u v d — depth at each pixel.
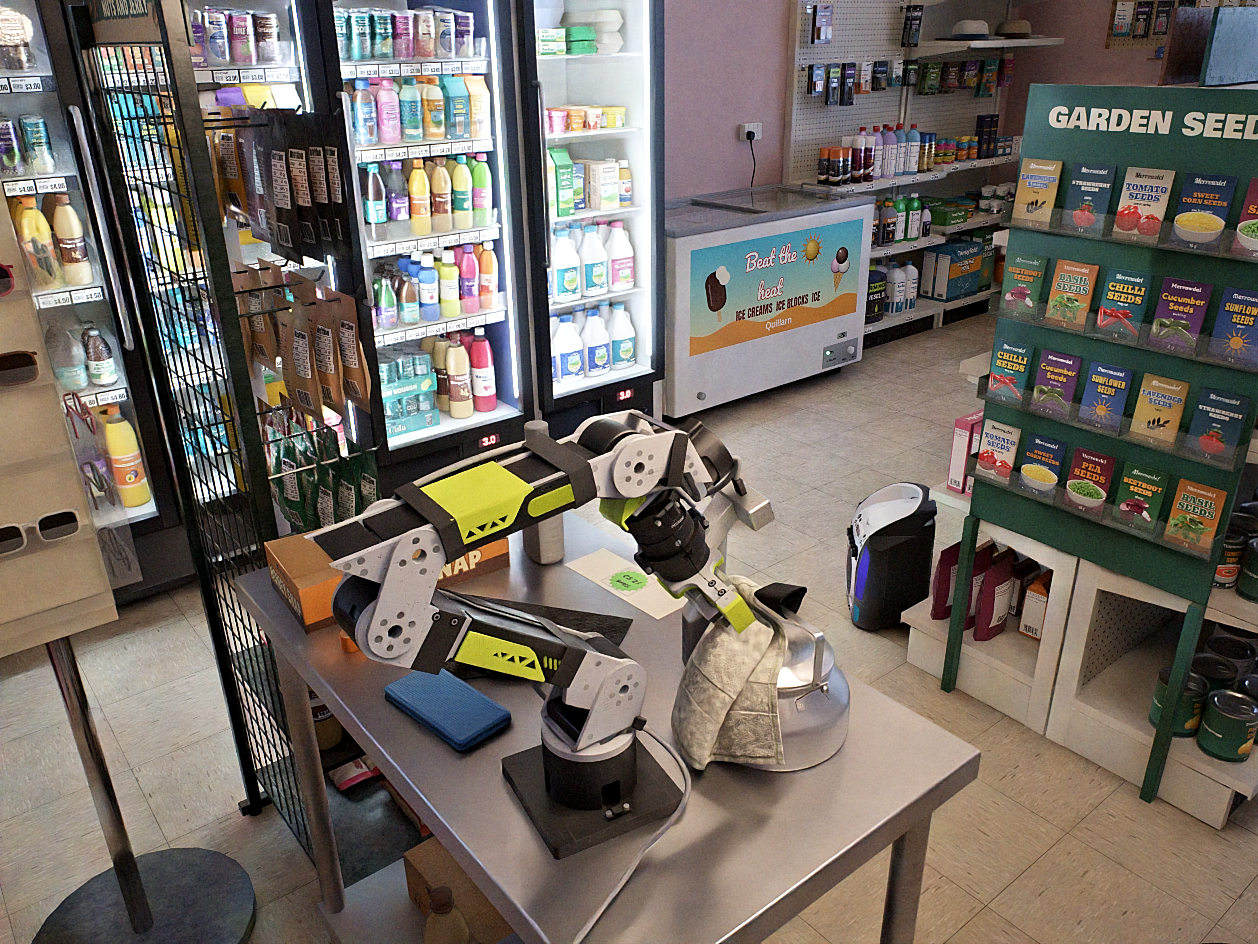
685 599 1.334
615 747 0.935
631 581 1.379
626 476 0.844
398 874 1.726
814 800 0.982
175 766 2.319
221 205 1.599
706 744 1.003
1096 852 2.029
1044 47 5.585
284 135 1.332
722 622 1.000
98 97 1.560
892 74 5.110
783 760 0.995
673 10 4.278
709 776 1.017
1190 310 1.817
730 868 0.904
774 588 1.028
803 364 4.568
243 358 1.352
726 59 4.547
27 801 2.220
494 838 0.943
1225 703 2.064
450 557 0.765
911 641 2.617
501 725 1.088
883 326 5.205
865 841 0.939
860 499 3.571
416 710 1.101
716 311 4.104
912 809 0.983
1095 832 2.079
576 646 0.884
